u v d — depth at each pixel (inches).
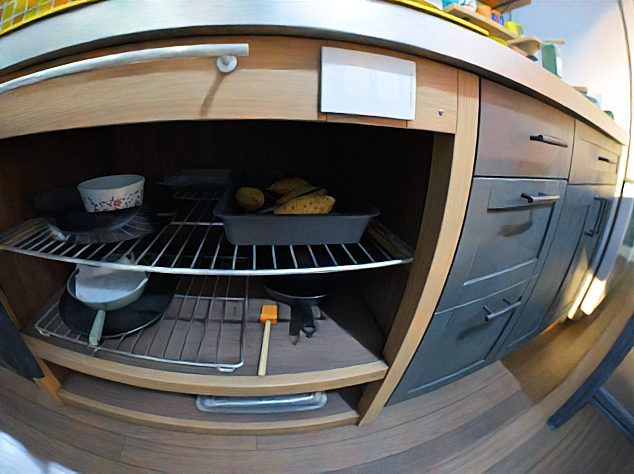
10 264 13.72
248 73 9.04
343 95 9.35
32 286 16.06
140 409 16.27
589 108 10.15
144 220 16.18
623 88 12.27
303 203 16.98
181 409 17.48
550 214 13.36
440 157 11.78
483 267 13.38
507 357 20.94
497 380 18.08
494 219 12.45
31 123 8.29
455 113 10.18
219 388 13.55
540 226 13.52
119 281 22.47
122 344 15.59
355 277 26.25
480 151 10.82
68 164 23.66
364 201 18.40
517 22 31.10
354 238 16.47
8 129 8.11
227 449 15.01
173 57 7.05
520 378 16.68
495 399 15.57
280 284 26.46
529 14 27.25
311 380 14.26
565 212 13.44
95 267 22.70
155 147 33.97
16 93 7.76
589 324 18.06
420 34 8.21
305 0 7.61
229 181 36.26
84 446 10.81
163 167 34.80
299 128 35.35
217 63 8.72
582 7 14.82
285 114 9.56
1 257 12.76
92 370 12.61
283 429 16.65
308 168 36.89
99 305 16.98
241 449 15.17
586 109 10.12
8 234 13.82
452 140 10.73
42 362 14.16
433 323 13.65
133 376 12.87
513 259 13.81
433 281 12.54
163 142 33.93
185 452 13.90
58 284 20.16
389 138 19.47
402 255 14.92
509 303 13.67
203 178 35.79
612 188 15.01
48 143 19.85
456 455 10.93
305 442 16.14
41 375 10.18
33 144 17.52
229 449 15.03
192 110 9.18
